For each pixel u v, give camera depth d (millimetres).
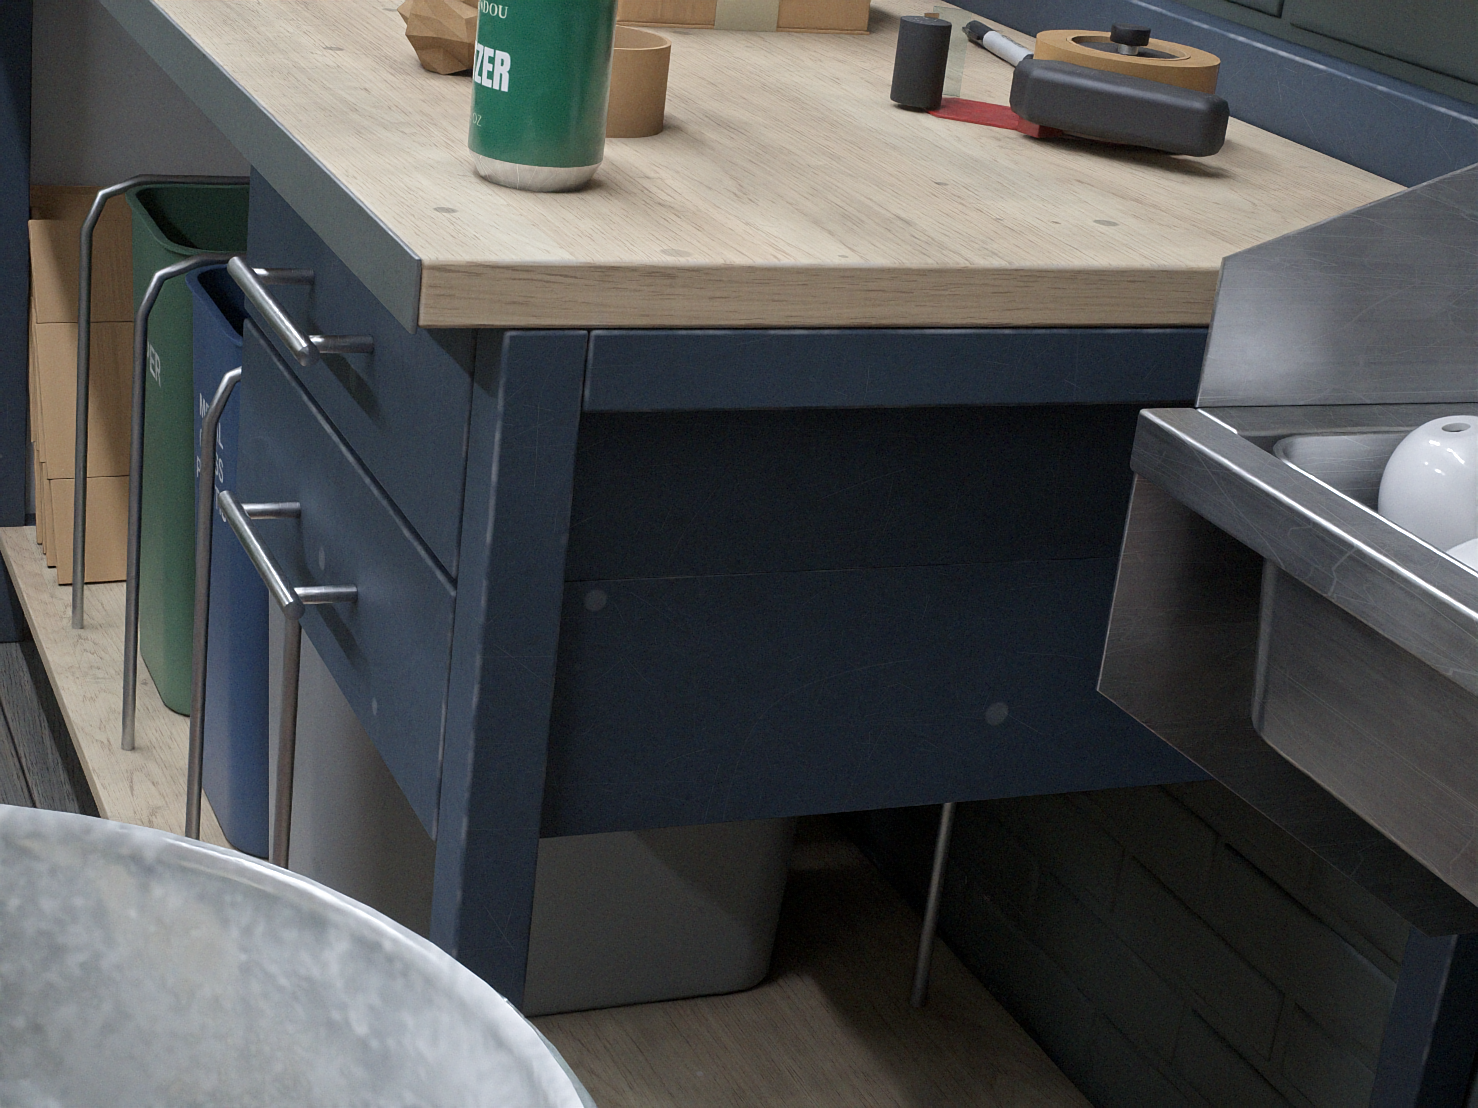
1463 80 1527
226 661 2103
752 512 1249
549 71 1201
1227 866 1784
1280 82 1617
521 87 1204
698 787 1298
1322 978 1687
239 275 1396
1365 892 1642
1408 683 1032
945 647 1326
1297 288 1151
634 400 1151
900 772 1345
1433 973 1514
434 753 1239
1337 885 1670
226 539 2064
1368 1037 1646
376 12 1656
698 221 1210
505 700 1184
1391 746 1047
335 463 1392
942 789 1360
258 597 2046
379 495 1316
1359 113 1545
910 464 1275
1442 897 1336
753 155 1368
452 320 1102
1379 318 1175
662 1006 1998
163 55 1566
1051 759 1382
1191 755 1231
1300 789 1267
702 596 1256
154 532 2373
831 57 1697
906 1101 1911
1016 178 1392
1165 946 1863
